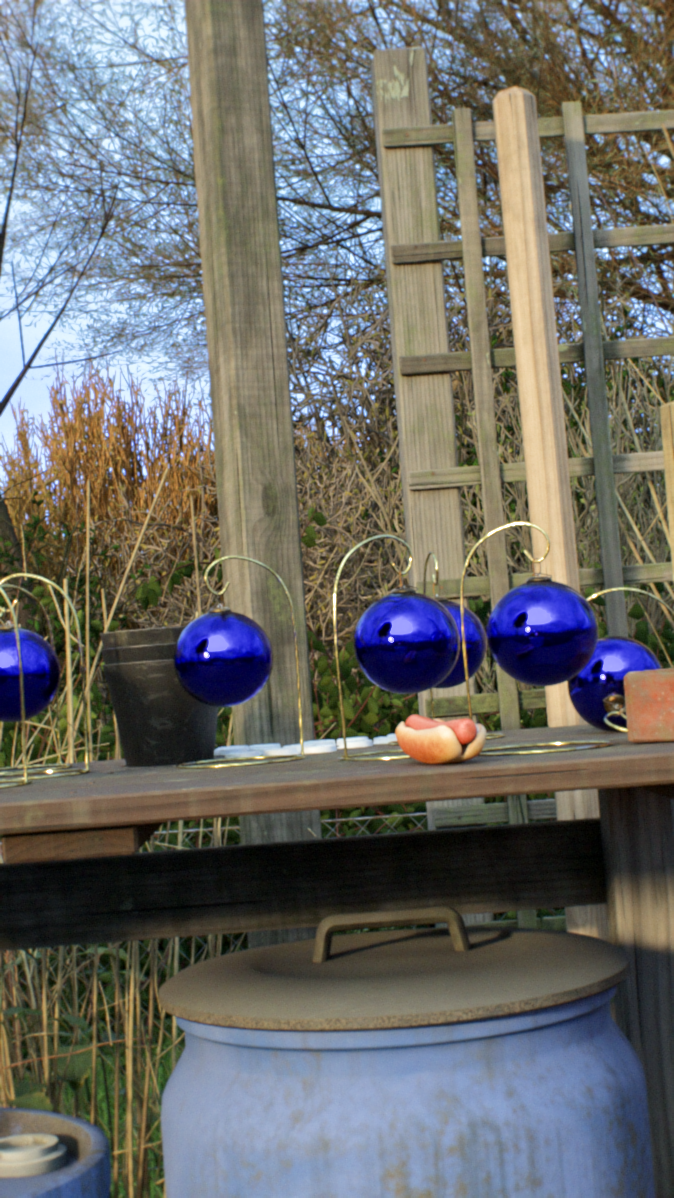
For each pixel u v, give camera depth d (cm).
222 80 239.7
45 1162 179.6
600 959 168.0
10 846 146.8
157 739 189.2
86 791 152.5
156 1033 616.9
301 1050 157.0
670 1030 204.2
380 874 211.8
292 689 238.4
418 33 1540.5
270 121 242.4
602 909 237.4
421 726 156.7
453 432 255.0
